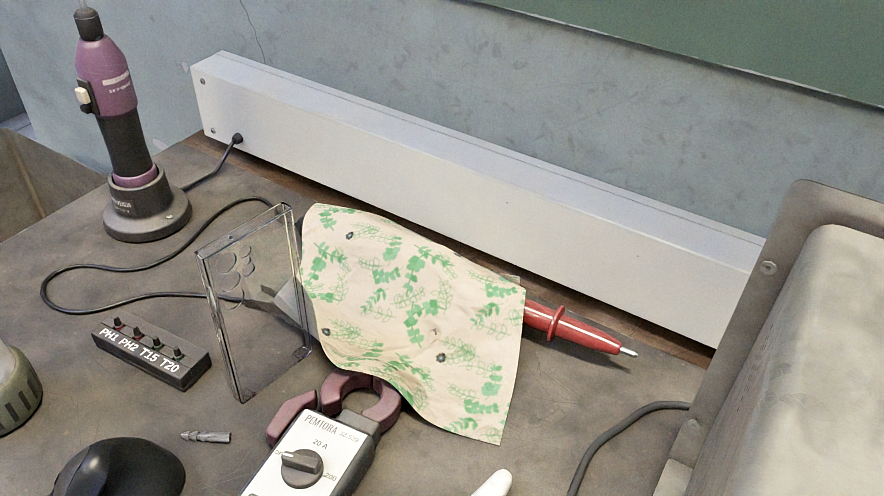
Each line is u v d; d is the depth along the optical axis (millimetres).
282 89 774
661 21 526
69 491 459
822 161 534
